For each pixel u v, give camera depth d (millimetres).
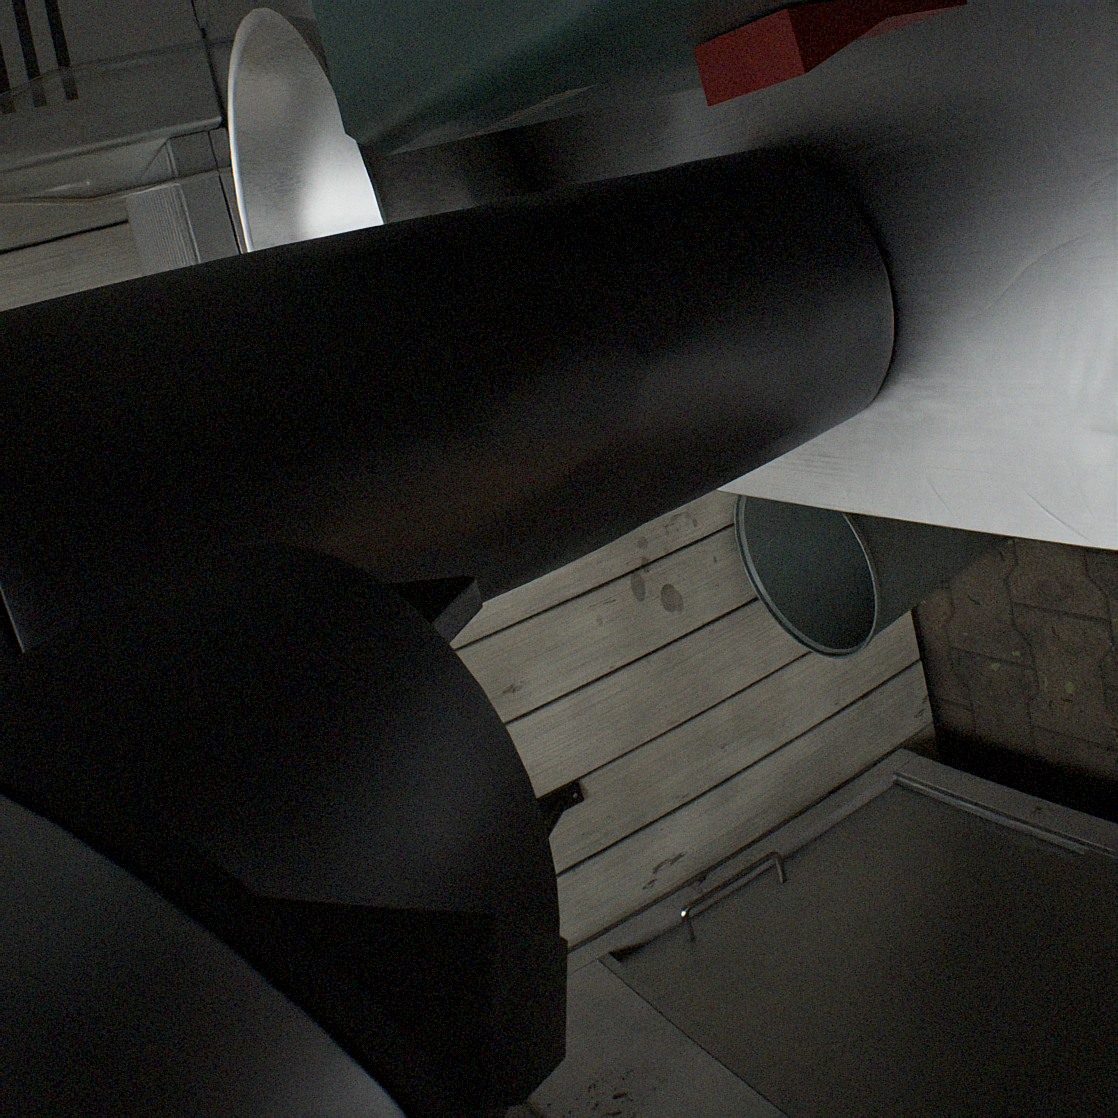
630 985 1133
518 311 181
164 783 69
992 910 1104
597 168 313
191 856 59
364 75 191
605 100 216
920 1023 943
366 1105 51
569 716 1258
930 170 207
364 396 164
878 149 217
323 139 409
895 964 1065
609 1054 1017
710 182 220
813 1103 874
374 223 422
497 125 205
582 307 186
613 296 190
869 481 244
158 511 145
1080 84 173
